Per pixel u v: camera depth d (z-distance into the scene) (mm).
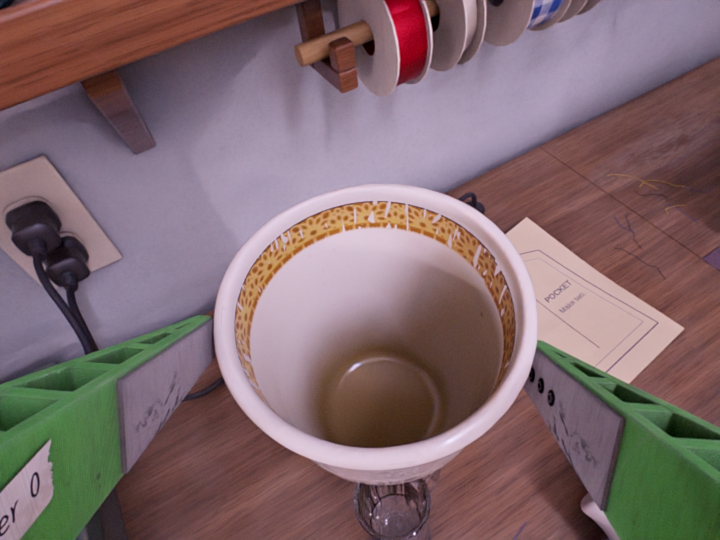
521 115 582
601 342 429
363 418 194
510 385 105
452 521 355
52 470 63
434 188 592
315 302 174
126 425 81
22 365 449
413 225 150
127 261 431
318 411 189
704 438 73
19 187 335
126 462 82
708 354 413
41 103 311
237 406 432
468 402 165
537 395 113
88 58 187
